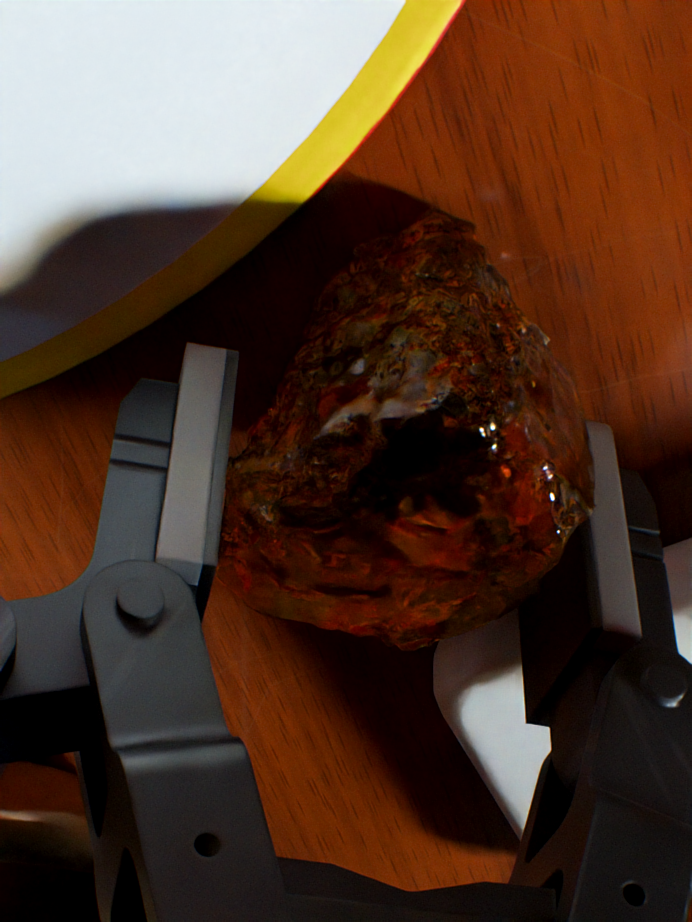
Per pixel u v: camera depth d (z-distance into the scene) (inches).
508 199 6.28
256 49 5.16
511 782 8.25
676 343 6.80
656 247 6.41
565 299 6.66
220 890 4.57
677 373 6.93
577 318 6.73
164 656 5.25
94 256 6.02
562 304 6.68
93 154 5.27
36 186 5.29
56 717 5.46
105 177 5.47
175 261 6.24
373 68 5.53
